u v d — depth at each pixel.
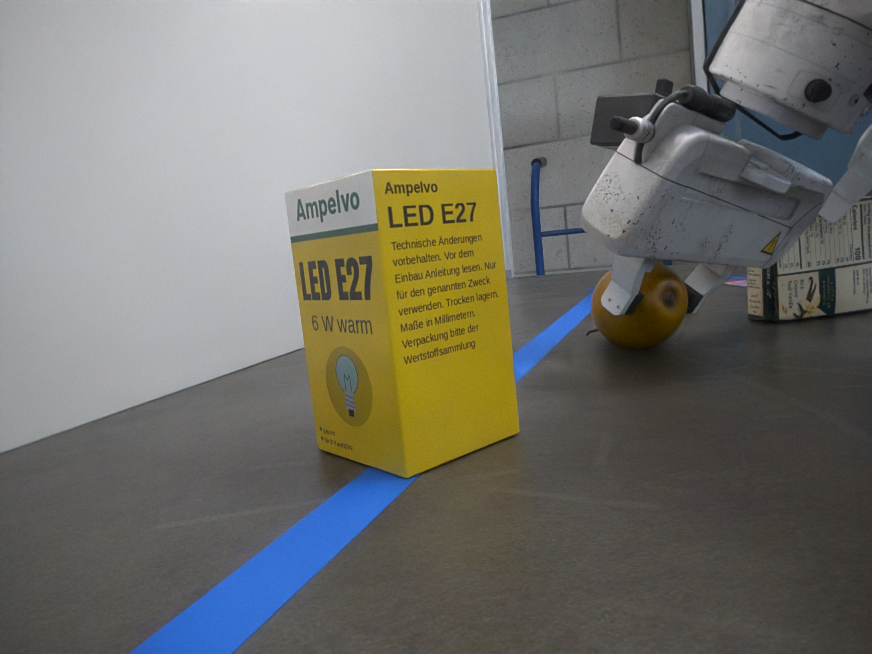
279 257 0.584
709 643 0.129
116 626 0.158
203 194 0.493
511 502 0.209
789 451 0.227
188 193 0.478
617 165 0.336
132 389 0.420
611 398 0.322
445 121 1.033
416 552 0.182
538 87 1.956
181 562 0.190
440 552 0.180
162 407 0.411
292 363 0.531
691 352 0.411
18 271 0.350
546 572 0.164
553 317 0.647
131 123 0.430
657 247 0.354
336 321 0.257
